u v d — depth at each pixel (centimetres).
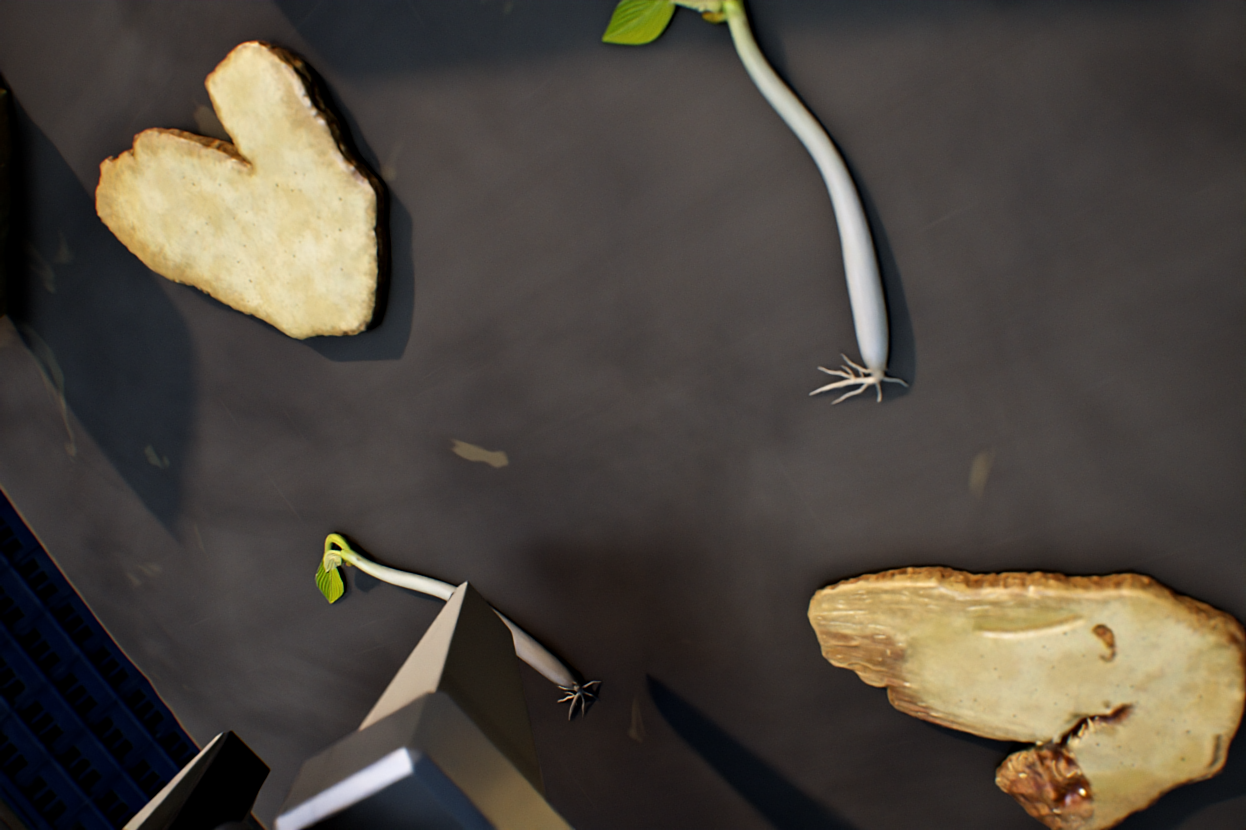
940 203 12.2
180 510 21.2
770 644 16.4
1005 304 12.5
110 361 19.9
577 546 17.1
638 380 15.1
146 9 15.7
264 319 17.1
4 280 20.0
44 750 143.2
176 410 19.7
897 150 12.2
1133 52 10.6
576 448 16.1
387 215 15.6
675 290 14.2
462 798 9.8
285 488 19.4
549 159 14.1
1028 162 11.6
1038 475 13.3
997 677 14.3
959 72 11.5
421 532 18.4
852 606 14.8
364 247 15.5
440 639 13.5
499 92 13.9
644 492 16.0
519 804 10.4
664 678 17.6
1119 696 13.6
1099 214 11.5
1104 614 13.2
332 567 19.2
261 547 20.6
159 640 23.9
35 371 21.2
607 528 16.6
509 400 16.3
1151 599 12.8
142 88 16.4
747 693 17.0
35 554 155.2
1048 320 12.3
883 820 17.1
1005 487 13.5
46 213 18.8
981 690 14.5
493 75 13.8
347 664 21.2
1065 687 13.9
